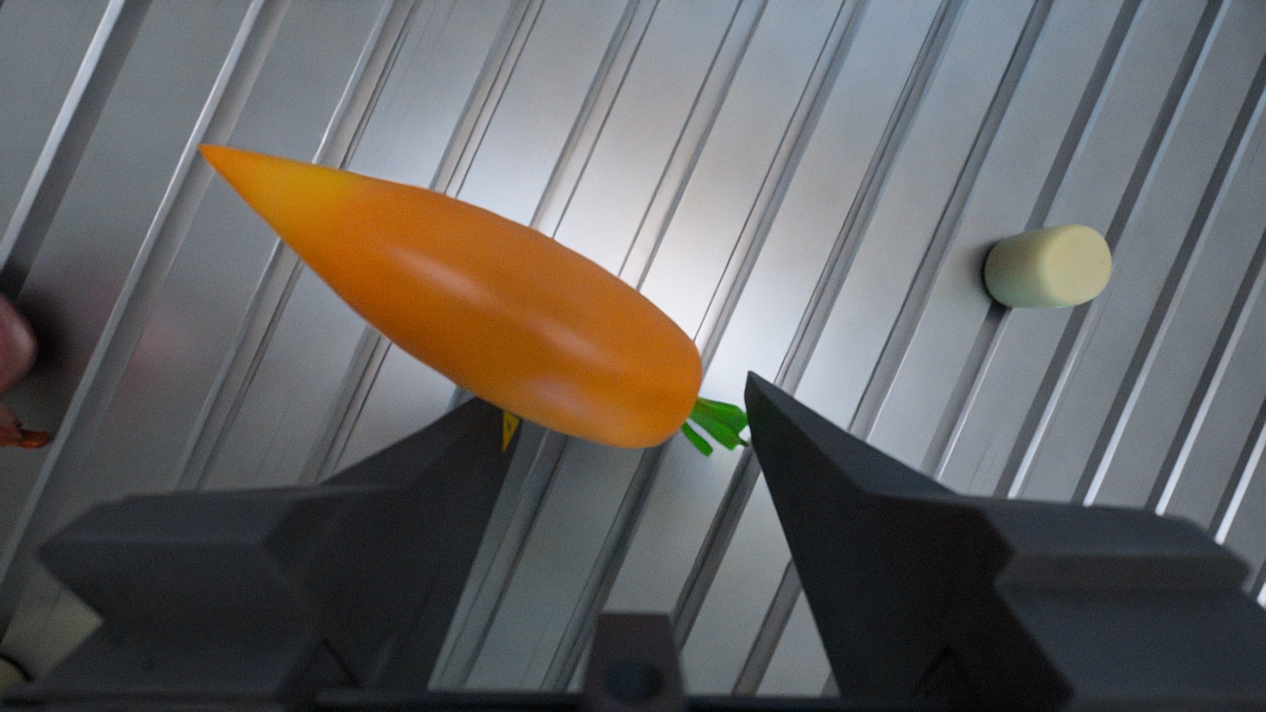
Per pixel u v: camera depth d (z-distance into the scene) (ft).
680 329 0.336
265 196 0.243
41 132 0.451
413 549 0.245
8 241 0.454
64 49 0.451
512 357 0.261
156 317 0.472
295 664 0.167
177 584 0.165
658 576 0.551
